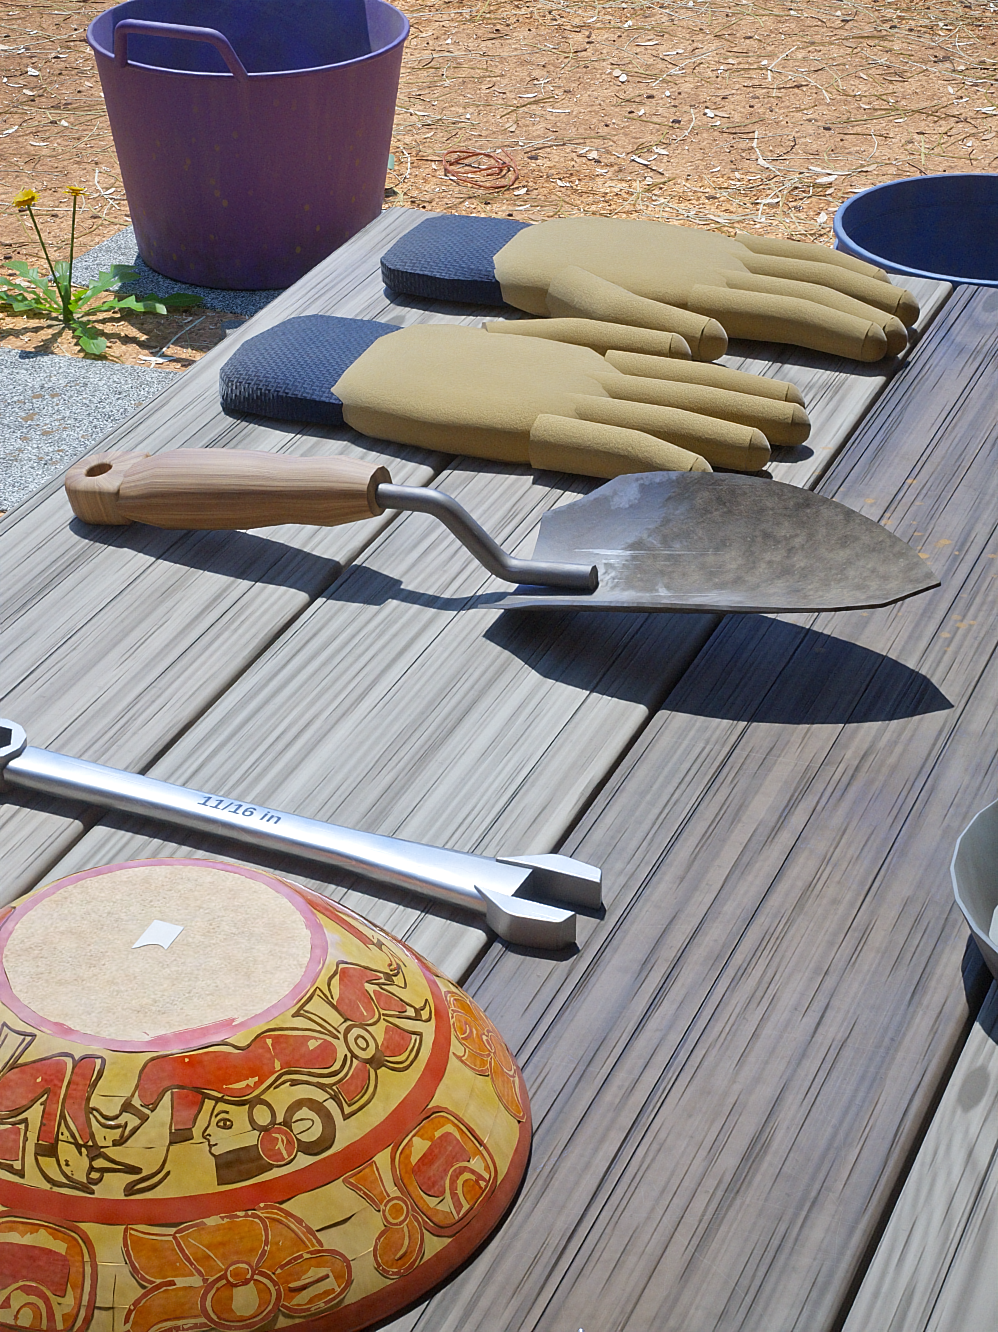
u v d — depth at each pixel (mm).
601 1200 733
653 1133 757
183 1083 693
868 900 853
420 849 860
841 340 1198
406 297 1274
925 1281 706
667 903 852
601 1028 798
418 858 856
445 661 982
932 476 1111
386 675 974
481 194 3926
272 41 3795
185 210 3558
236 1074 697
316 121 3493
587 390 1132
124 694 963
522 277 1244
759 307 1210
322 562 1048
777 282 1229
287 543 1061
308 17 3774
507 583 1033
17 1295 680
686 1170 744
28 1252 682
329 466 1025
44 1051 700
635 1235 722
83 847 880
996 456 1127
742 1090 773
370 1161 702
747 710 953
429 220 1315
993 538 1064
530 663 981
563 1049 789
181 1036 701
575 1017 802
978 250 2935
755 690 964
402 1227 700
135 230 3672
